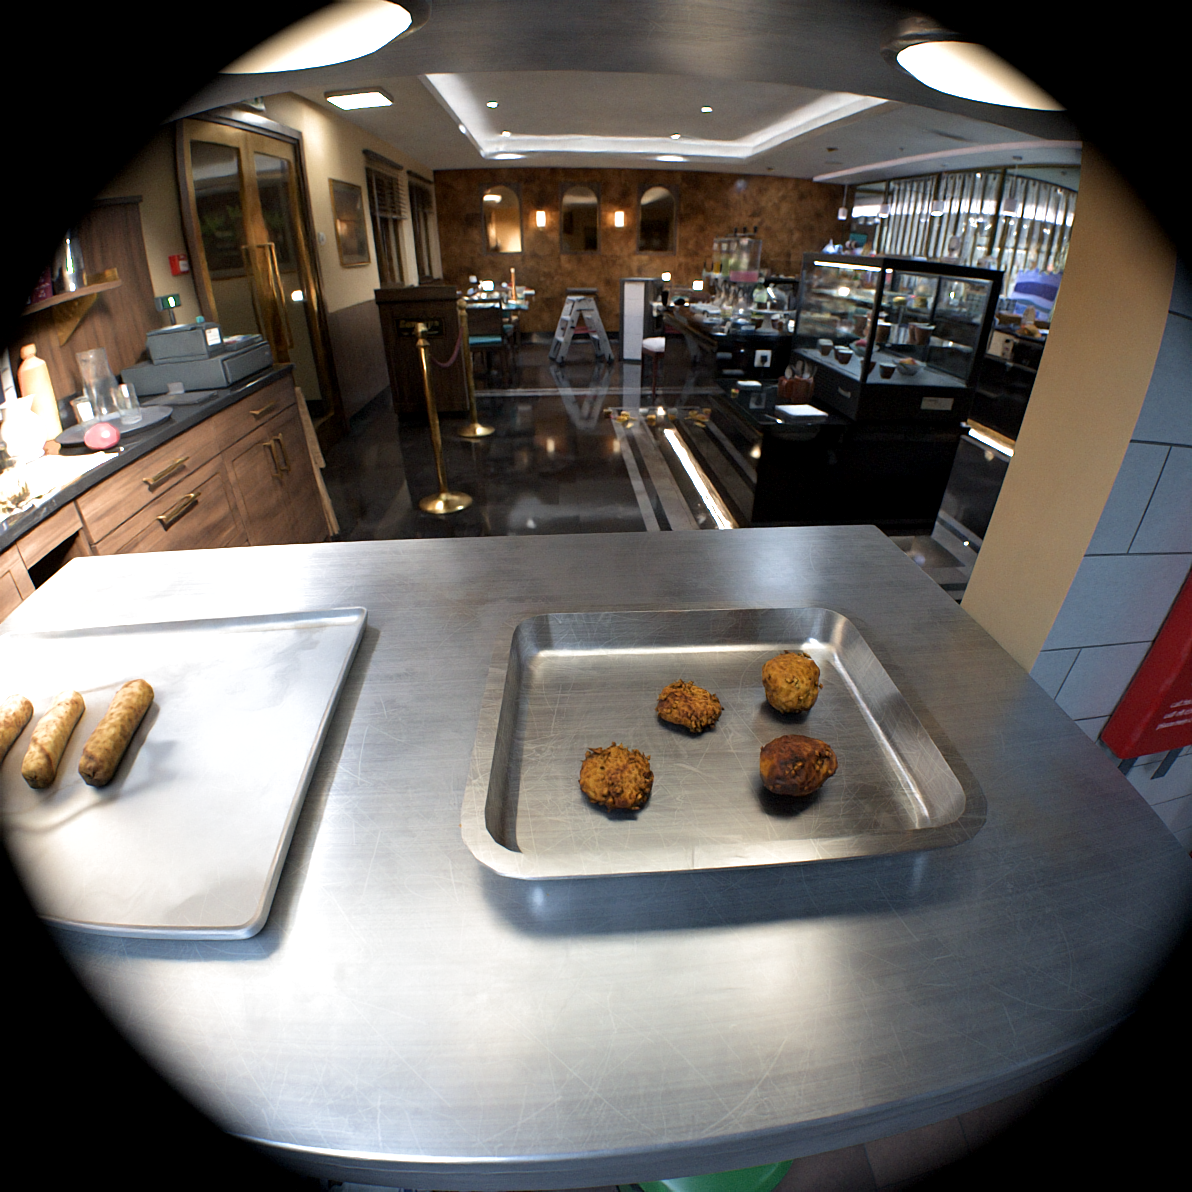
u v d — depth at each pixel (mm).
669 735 437
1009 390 4430
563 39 298
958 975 284
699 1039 263
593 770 384
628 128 6190
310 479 2532
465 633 550
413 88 3504
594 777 380
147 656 502
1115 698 548
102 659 496
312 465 2555
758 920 317
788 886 335
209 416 1741
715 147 7029
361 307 4760
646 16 261
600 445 4238
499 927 312
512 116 5524
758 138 6475
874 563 680
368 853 348
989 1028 258
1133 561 452
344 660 505
